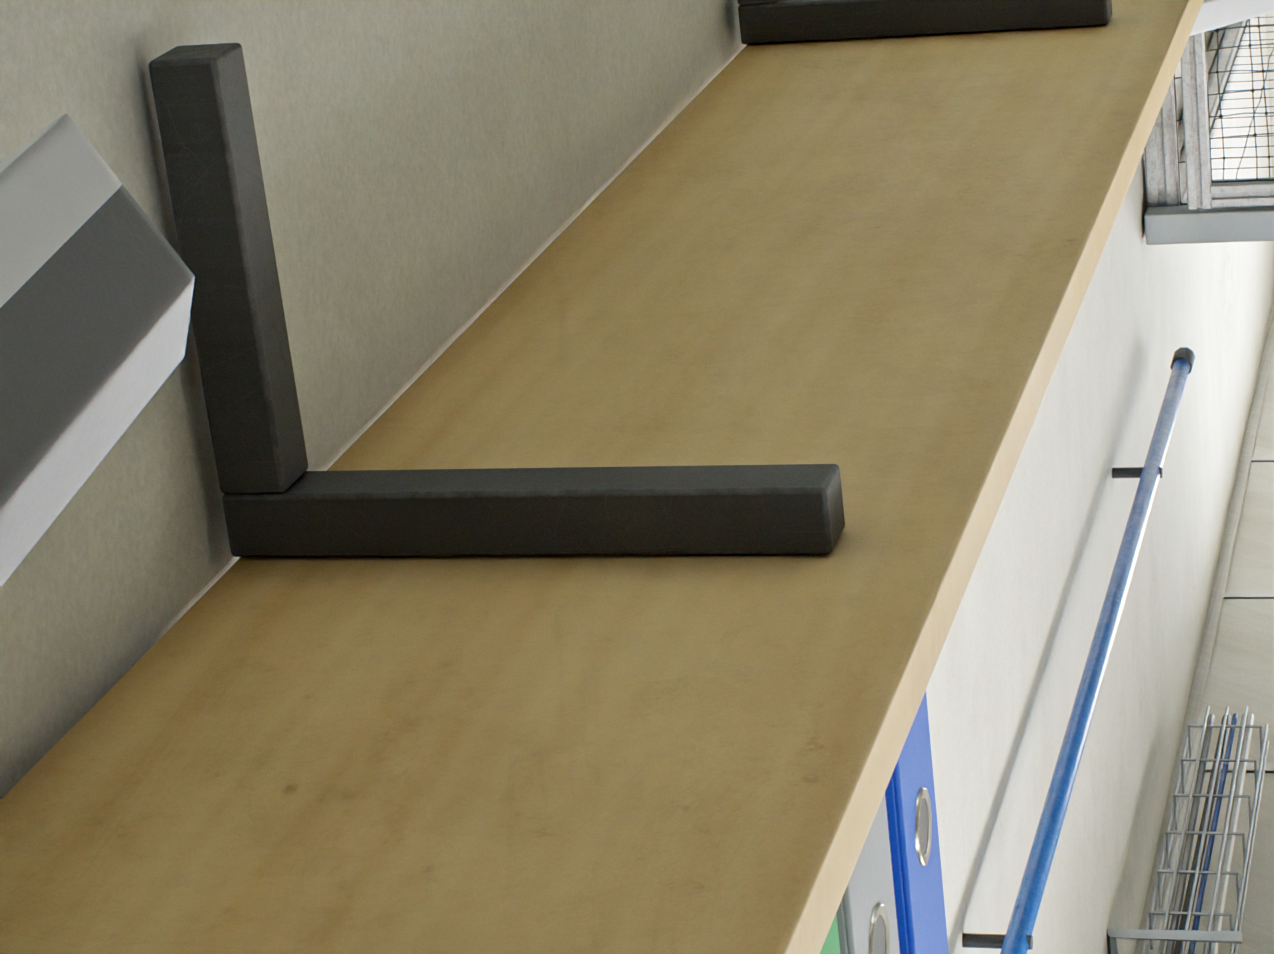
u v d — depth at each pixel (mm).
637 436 1131
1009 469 1099
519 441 1141
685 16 1684
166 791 879
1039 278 1266
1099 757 3343
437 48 1290
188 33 1045
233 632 990
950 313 1233
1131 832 3616
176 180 1006
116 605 985
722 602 968
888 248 1334
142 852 842
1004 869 2705
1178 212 3779
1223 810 3956
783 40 1765
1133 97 1548
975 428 1098
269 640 980
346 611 997
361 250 1200
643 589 986
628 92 1571
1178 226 3780
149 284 100
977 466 1060
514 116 1389
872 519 1023
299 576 1032
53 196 97
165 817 862
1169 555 4066
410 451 1144
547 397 1188
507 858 814
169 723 925
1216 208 3777
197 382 1048
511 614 978
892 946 922
